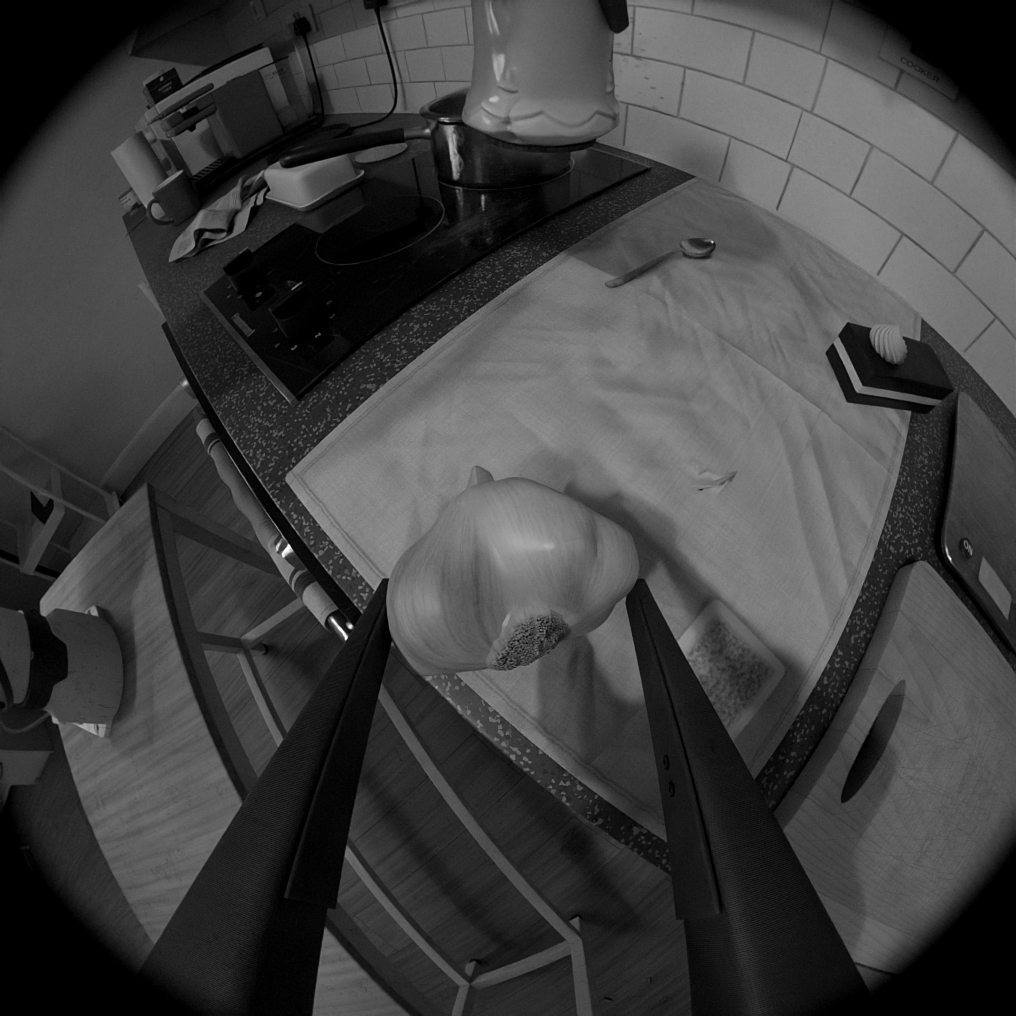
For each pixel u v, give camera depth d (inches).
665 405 9.98
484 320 11.45
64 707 9.34
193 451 54.28
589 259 12.41
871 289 12.02
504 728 7.46
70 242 23.71
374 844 33.20
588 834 33.09
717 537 8.61
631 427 9.78
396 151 17.72
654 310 11.32
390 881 31.28
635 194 14.44
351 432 10.24
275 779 2.26
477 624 3.51
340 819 2.45
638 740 7.14
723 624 7.69
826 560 8.16
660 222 13.38
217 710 13.71
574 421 9.93
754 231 13.30
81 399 38.03
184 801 10.85
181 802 10.81
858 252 12.24
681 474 9.24
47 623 9.77
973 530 7.24
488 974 22.90
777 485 8.94
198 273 15.26
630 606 4.42
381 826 34.13
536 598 3.67
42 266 21.84
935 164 6.15
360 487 9.61
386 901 26.44
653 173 15.45
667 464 9.36
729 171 14.03
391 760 37.19
